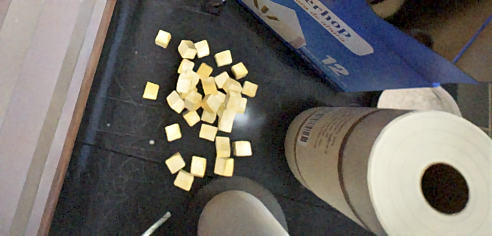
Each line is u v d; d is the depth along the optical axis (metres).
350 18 0.401
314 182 0.462
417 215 0.315
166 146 0.587
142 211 0.562
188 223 0.548
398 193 0.320
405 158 0.327
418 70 0.374
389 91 0.587
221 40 0.632
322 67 0.573
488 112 1.449
